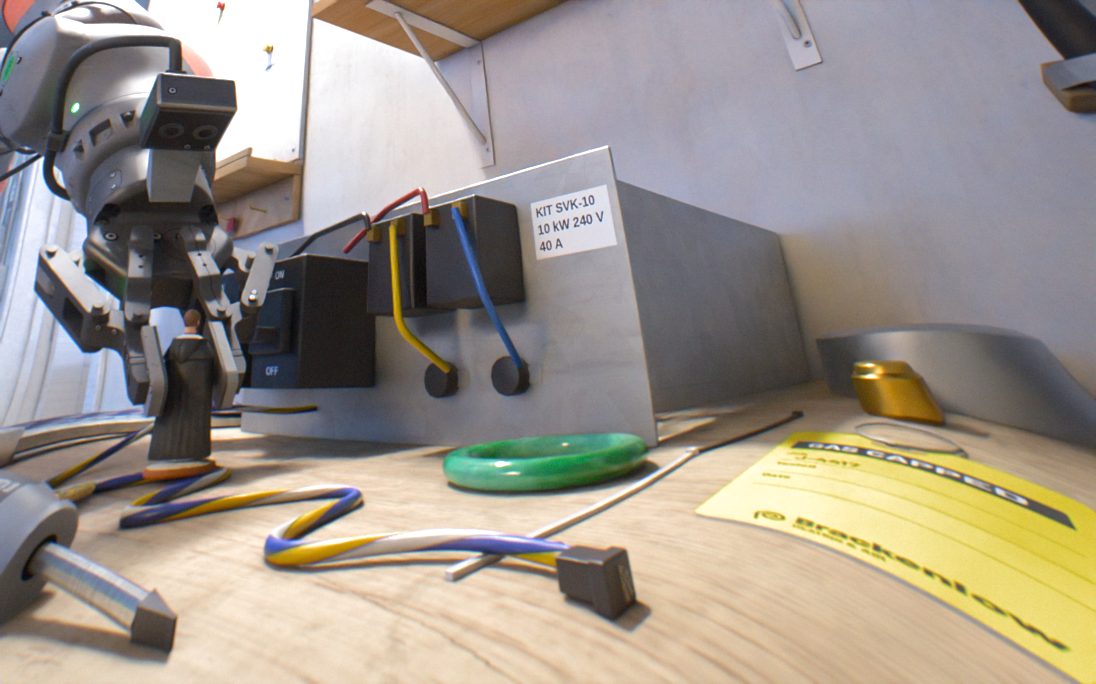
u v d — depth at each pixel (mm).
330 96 1058
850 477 187
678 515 157
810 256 497
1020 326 404
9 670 142
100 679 124
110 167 377
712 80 608
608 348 292
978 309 415
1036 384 314
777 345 431
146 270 313
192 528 183
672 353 323
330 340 374
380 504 196
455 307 340
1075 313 395
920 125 472
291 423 422
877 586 131
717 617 112
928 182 455
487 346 338
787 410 317
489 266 322
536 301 328
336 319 383
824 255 490
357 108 993
